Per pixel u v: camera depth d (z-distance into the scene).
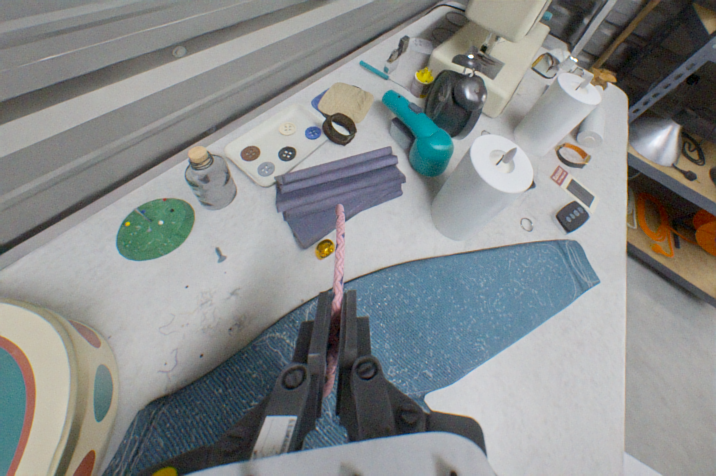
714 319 1.182
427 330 0.300
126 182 0.370
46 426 0.176
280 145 0.421
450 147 0.422
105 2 0.242
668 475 0.823
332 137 0.426
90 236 0.298
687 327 1.131
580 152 0.570
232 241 0.327
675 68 0.816
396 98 0.460
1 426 0.172
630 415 0.896
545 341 0.336
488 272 0.355
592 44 1.260
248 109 0.485
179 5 0.291
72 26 0.232
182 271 0.298
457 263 0.357
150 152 0.354
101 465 0.211
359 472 0.074
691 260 1.212
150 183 0.347
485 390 0.293
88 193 0.318
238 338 0.274
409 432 0.097
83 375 0.197
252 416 0.098
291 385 0.105
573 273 0.382
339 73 0.563
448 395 0.283
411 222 0.394
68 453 0.176
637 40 1.181
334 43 0.556
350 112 0.496
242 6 0.349
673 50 1.119
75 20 0.231
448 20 0.822
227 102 0.413
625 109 0.739
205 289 0.292
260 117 0.449
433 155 0.412
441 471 0.078
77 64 0.248
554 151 0.563
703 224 1.165
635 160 1.005
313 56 0.523
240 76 0.407
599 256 0.430
